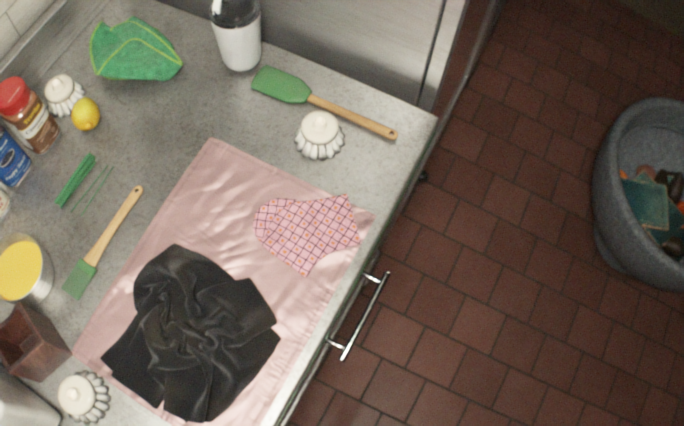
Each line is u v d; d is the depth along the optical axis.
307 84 0.942
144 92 0.928
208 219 0.835
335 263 0.814
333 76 0.951
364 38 0.894
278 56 0.966
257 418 0.719
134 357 0.734
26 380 0.718
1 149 0.763
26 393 0.647
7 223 0.819
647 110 1.528
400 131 0.910
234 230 0.829
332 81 0.946
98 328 0.758
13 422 0.550
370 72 0.967
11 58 0.839
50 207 0.834
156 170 0.867
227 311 0.757
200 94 0.928
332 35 0.927
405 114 0.924
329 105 0.912
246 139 0.894
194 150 0.883
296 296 0.792
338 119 0.915
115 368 0.727
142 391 0.723
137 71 0.900
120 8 1.013
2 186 0.846
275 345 0.756
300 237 0.816
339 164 0.881
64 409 0.668
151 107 0.916
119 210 0.827
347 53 0.951
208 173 0.866
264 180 0.864
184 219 0.834
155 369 0.714
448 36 0.798
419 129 0.913
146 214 0.836
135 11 1.009
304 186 0.862
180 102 0.921
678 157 1.701
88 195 0.845
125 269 0.797
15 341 0.711
